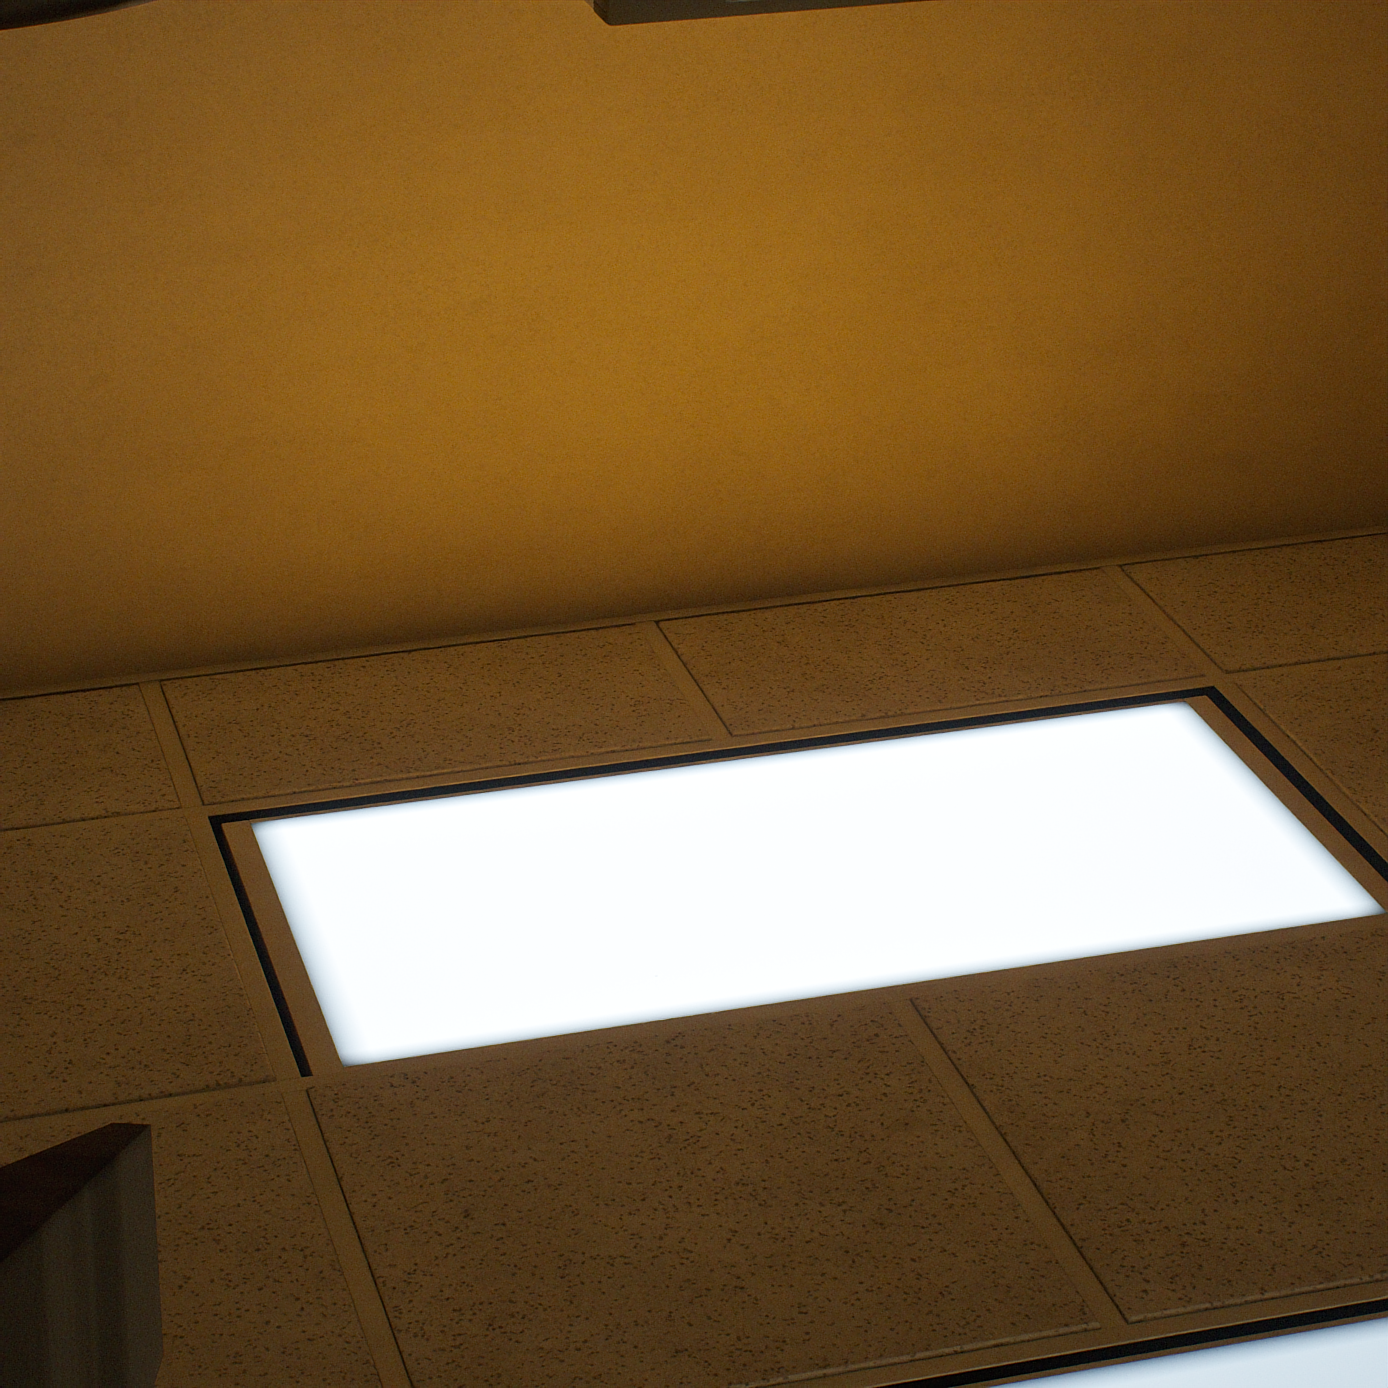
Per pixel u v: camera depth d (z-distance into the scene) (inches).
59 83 161.86
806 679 172.75
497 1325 125.48
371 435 172.53
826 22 170.41
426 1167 134.52
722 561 180.22
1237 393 184.28
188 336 168.14
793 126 172.04
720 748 166.55
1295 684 171.83
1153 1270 128.19
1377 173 181.42
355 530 174.25
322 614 175.54
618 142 170.00
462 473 174.57
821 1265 128.59
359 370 171.06
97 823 160.20
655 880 155.65
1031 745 167.24
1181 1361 124.13
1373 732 167.11
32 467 168.64
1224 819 160.42
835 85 171.79
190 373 168.88
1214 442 185.06
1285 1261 128.65
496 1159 134.97
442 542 175.73
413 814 161.41
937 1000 145.28
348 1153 135.42
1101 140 176.64
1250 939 150.02
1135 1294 126.88
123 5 12.12
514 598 177.95
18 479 168.69
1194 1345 124.99
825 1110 137.91
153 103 163.36
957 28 172.30
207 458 170.77
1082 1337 124.91
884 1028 143.37
